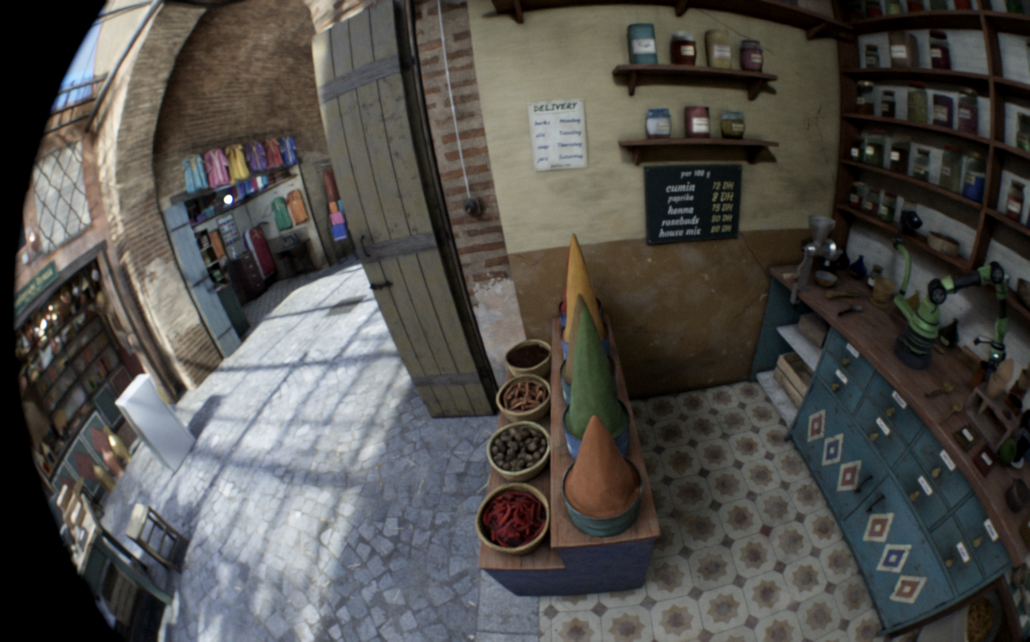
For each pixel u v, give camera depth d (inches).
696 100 45.34
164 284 76.69
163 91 40.72
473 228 55.89
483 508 35.60
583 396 32.00
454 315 63.40
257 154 136.61
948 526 15.71
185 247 88.18
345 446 70.78
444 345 67.08
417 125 46.31
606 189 53.19
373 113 42.72
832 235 56.99
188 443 60.08
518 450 42.40
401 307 62.06
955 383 24.45
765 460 57.11
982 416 17.99
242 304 191.28
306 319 145.29
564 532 28.49
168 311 79.29
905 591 18.08
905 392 27.36
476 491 60.10
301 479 59.95
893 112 32.19
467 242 57.14
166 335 77.13
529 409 50.55
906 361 30.34
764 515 46.91
